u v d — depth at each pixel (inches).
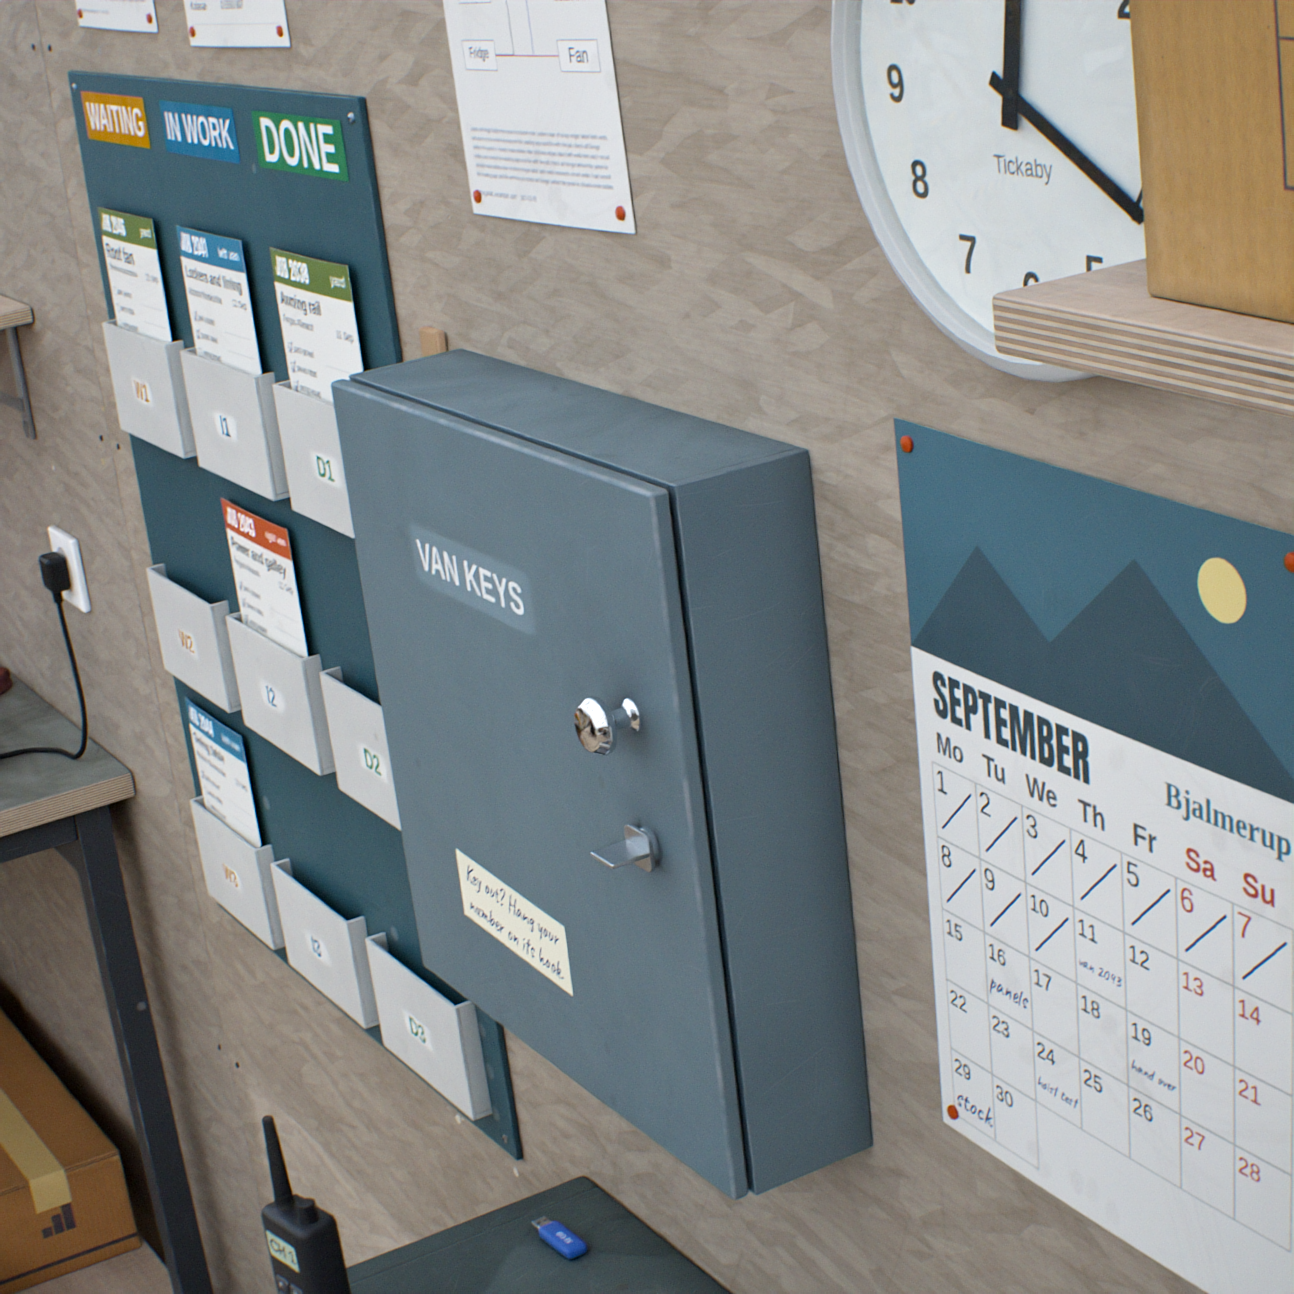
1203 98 25.13
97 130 88.41
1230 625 43.14
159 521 94.11
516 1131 79.47
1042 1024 51.61
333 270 72.17
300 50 71.48
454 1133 85.00
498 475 58.10
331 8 68.84
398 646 66.35
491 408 60.43
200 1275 116.58
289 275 75.20
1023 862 50.65
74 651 111.27
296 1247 65.90
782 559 54.01
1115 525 45.12
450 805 66.22
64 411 102.49
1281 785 43.12
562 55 58.01
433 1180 88.31
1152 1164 49.44
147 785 106.63
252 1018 102.48
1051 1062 51.68
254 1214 111.23
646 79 55.30
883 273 49.52
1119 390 44.20
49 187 96.28
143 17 81.83
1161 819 46.28
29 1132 127.02
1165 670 45.01
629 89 56.06
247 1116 107.48
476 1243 72.54
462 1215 86.68
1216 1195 47.85
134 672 103.63
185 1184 115.00
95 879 109.04
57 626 112.74
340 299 72.31
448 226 66.11
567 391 61.18
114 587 102.85
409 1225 92.16
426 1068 82.64
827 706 55.59
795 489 53.74
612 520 53.76
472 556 60.62
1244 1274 47.72
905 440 50.16
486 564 60.04
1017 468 47.24
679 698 53.57
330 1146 98.01
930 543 50.55
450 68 63.50
